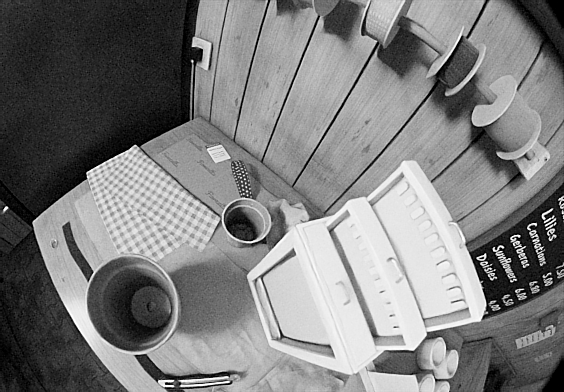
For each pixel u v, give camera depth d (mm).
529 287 147
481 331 310
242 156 579
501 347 232
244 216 432
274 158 549
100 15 211
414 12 165
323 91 355
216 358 280
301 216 444
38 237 271
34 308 594
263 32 345
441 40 165
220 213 457
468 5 93
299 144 470
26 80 160
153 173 451
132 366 223
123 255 231
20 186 252
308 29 292
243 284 378
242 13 336
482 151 203
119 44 301
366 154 372
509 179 175
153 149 508
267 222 385
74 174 407
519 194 164
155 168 457
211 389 241
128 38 307
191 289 344
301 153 481
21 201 267
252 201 397
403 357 333
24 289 614
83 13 177
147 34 338
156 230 388
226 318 330
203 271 371
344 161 416
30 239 816
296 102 408
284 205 461
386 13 135
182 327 298
